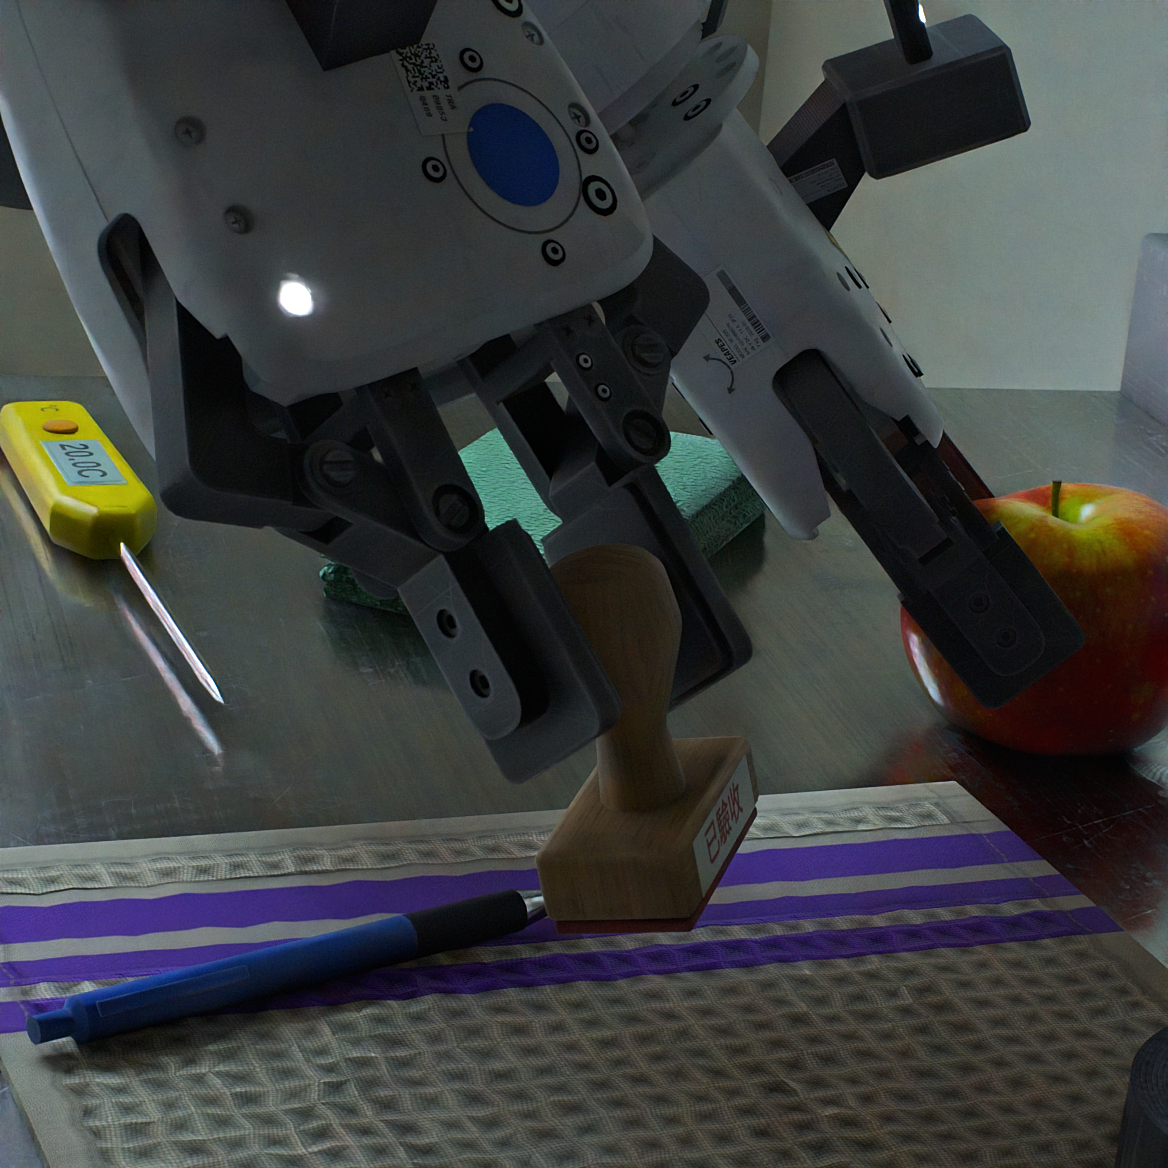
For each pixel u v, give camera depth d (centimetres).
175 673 88.9
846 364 81.2
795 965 75.0
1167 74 124.0
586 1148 66.4
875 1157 67.1
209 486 56.7
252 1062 68.5
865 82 82.4
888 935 76.9
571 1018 71.6
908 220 150.6
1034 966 76.0
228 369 57.9
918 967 75.4
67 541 96.5
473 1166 65.3
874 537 83.2
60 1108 65.9
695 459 103.7
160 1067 67.9
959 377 144.8
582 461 61.8
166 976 69.5
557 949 74.7
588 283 61.4
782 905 77.9
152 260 58.8
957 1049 71.8
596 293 61.8
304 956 71.2
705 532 100.3
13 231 163.7
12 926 73.3
